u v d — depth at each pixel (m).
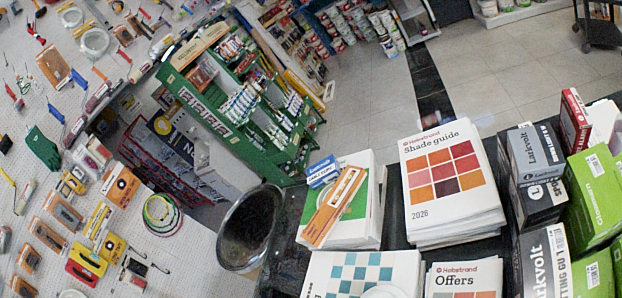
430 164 0.494
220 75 2.365
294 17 4.819
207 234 1.698
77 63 1.039
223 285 1.646
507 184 0.361
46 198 0.689
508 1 1.898
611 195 0.118
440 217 0.400
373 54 3.850
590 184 0.158
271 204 1.219
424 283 0.435
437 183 0.452
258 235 1.111
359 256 0.497
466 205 0.378
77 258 0.774
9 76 0.510
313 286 0.508
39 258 0.561
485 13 2.223
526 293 0.177
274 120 2.707
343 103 3.332
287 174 2.627
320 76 4.070
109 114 4.283
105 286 0.912
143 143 2.878
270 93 3.067
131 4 1.450
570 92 0.304
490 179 0.372
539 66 1.480
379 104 2.784
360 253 0.500
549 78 1.337
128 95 4.794
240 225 1.263
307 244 0.622
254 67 2.794
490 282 0.290
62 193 0.842
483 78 1.938
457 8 2.667
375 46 4.039
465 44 2.452
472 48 2.318
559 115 0.374
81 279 0.772
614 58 0.683
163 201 1.480
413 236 0.445
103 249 0.960
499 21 2.151
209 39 2.137
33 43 0.669
